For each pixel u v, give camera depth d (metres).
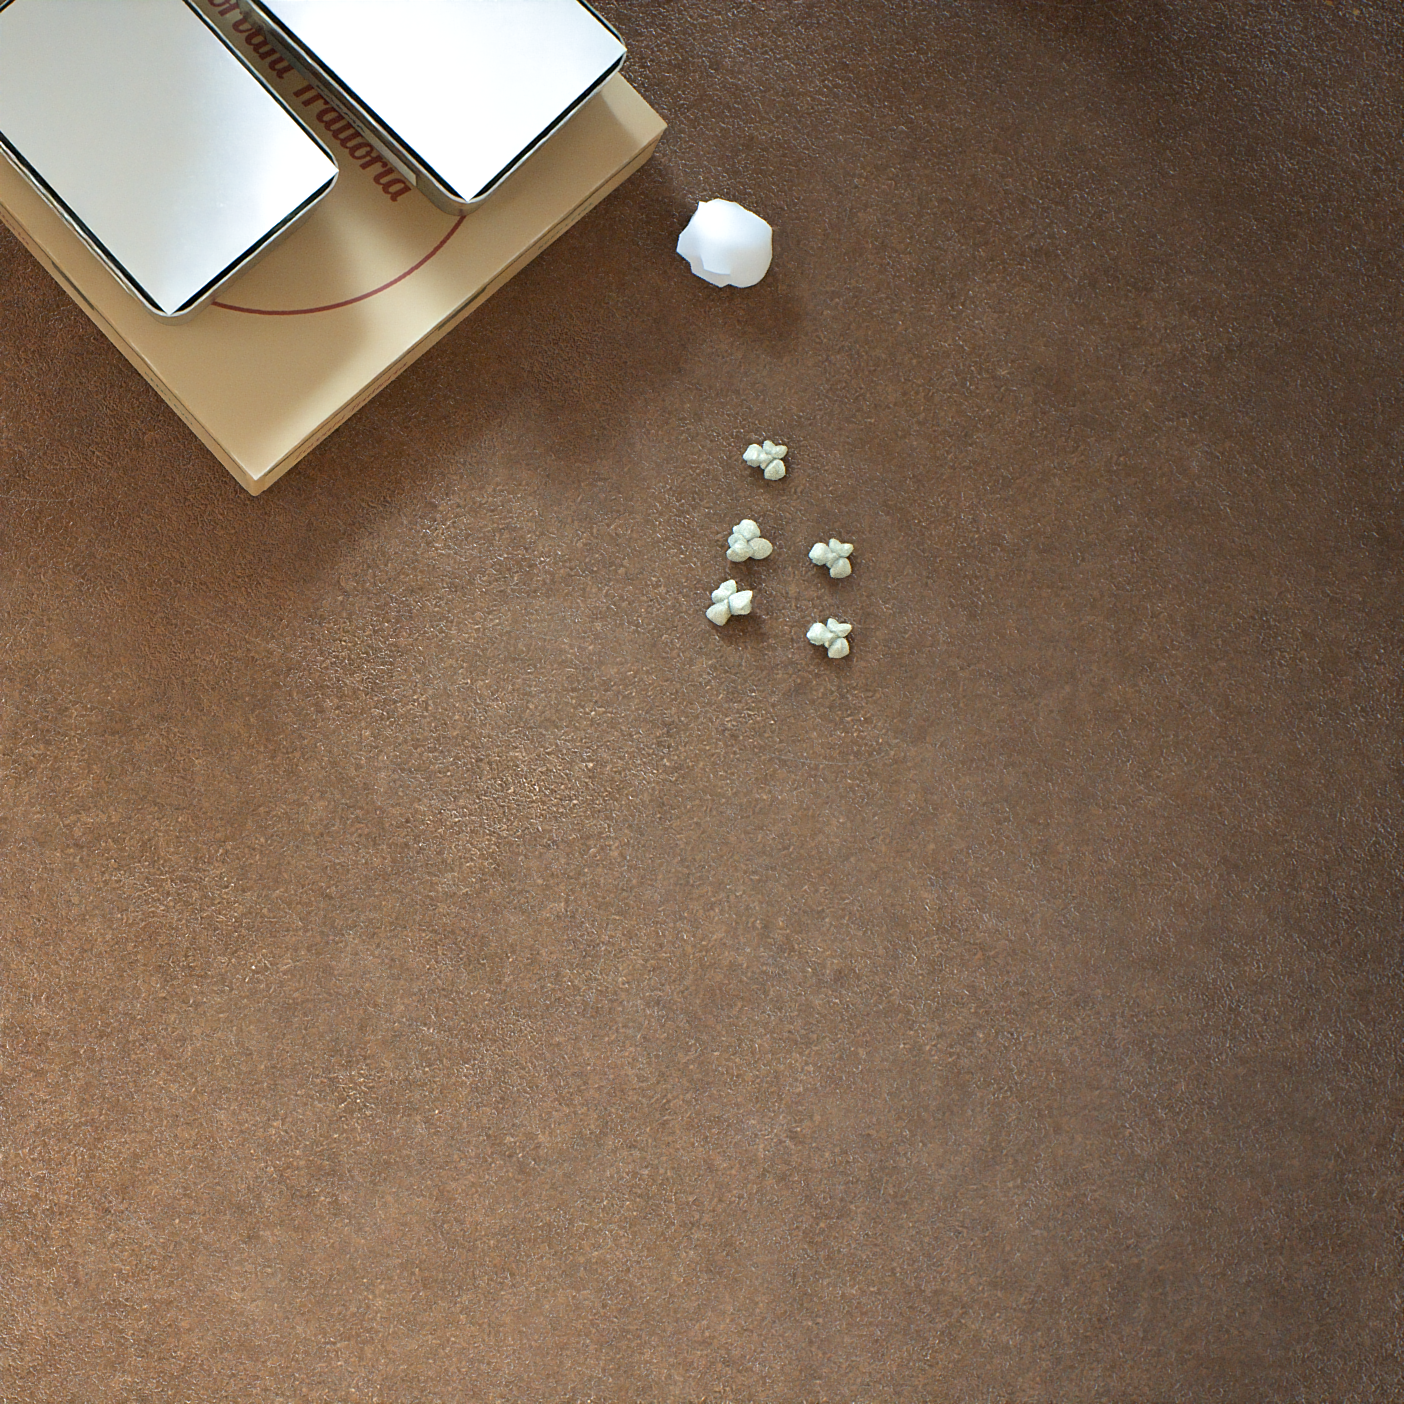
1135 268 1.155
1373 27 1.167
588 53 1.076
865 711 1.135
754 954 1.124
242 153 1.072
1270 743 1.134
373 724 1.134
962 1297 1.109
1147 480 1.146
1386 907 1.126
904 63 1.165
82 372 1.151
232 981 1.123
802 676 1.137
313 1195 1.114
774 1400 1.104
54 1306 1.109
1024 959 1.124
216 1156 1.115
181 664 1.137
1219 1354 1.106
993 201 1.159
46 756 1.133
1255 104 1.163
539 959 1.124
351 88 1.075
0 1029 1.121
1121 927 1.125
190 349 1.113
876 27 1.167
